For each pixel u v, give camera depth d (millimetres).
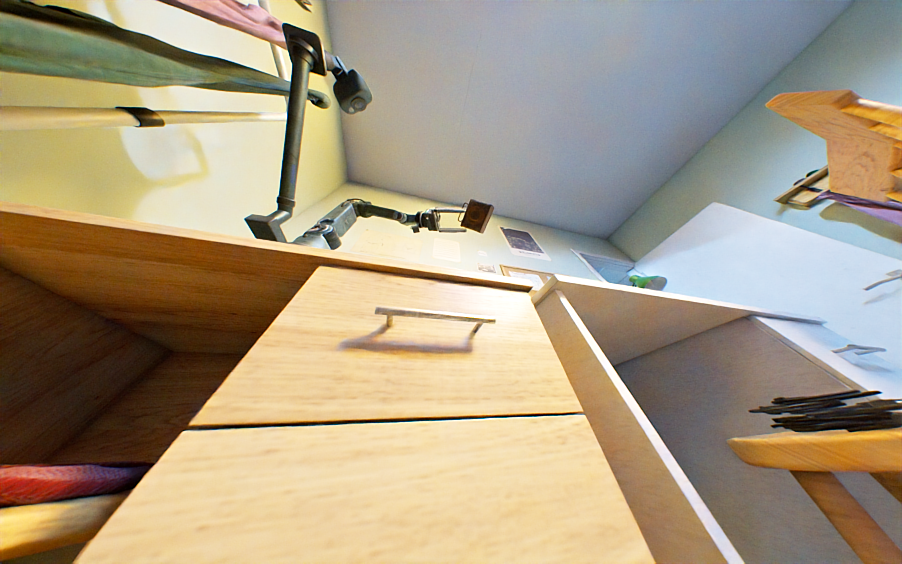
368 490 145
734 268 1467
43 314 321
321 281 281
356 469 152
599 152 1863
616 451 244
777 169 1445
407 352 234
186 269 306
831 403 248
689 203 1897
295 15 964
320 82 1240
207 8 245
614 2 1224
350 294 277
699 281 1640
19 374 310
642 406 738
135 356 441
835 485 211
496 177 1984
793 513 440
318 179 1407
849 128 297
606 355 747
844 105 258
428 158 1820
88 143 457
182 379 478
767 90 1554
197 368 501
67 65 188
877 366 491
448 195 2096
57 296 331
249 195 890
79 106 438
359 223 1367
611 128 1724
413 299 300
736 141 1668
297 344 209
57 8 367
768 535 463
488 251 1543
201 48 630
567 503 168
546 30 1292
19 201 391
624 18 1273
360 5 1180
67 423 364
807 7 1282
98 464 254
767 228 1350
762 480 482
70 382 360
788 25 1335
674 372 669
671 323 561
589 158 1898
